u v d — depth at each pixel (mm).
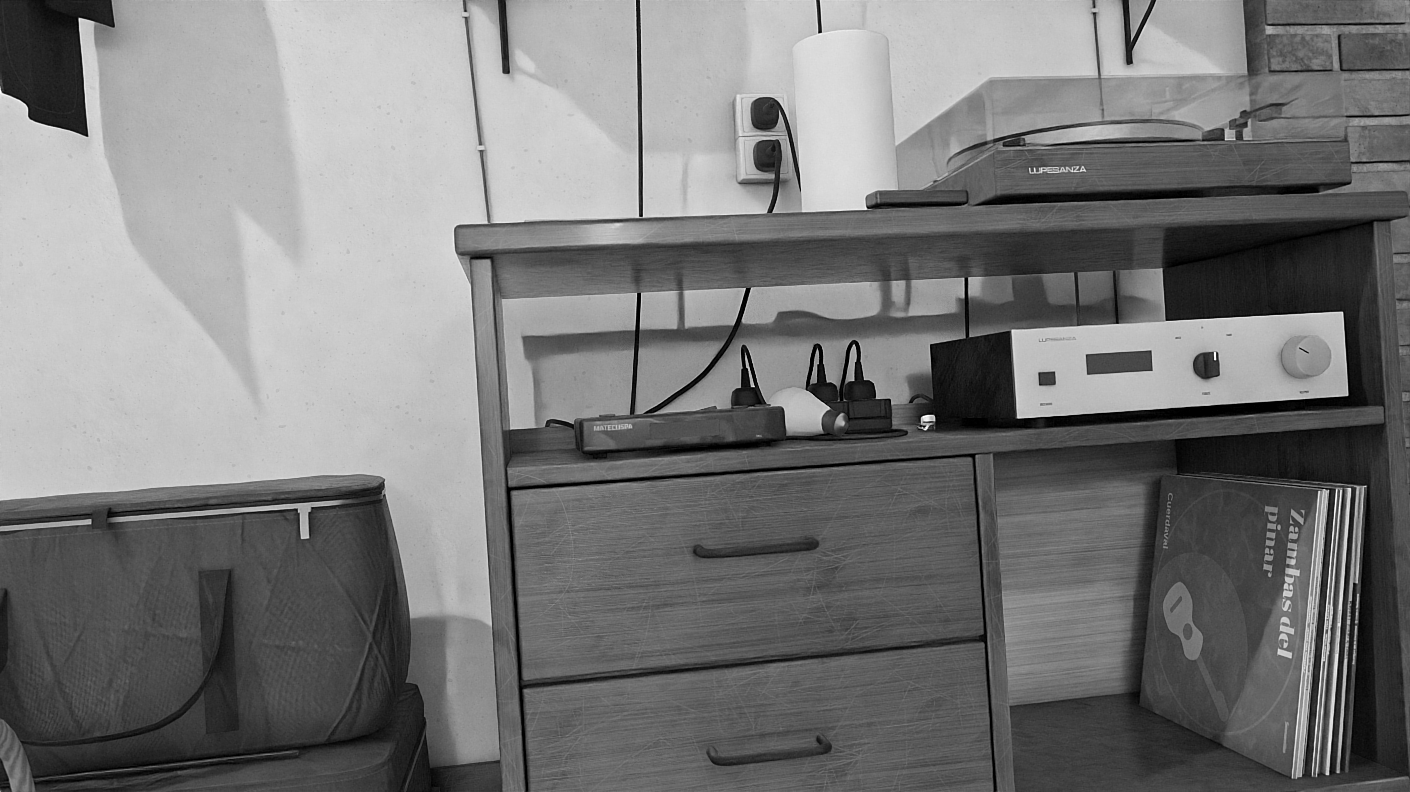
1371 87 1703
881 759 1136
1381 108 1705
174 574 1124
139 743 1106
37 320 1449
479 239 1064
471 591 1532
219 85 1489
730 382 1593
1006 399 1220
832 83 1278
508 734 1076
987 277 1657
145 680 1106
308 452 1500
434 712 1522
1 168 1445
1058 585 1606
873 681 1136
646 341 1575
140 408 1467
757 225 1107
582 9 1567
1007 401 1218
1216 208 1187
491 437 1078
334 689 1145
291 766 1108
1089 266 1545
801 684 1124
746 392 1439
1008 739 1159
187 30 1483
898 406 1572
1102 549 1618
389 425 1518
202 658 1118
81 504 1122
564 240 1077
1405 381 1704
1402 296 1705
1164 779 1267
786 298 1608
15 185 1447
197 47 1485
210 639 1120
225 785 1073
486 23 1546
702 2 1595
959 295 1650
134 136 1471
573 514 1090
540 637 1083
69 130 1409
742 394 1439
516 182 1549
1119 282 1691
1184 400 1220
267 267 1495
